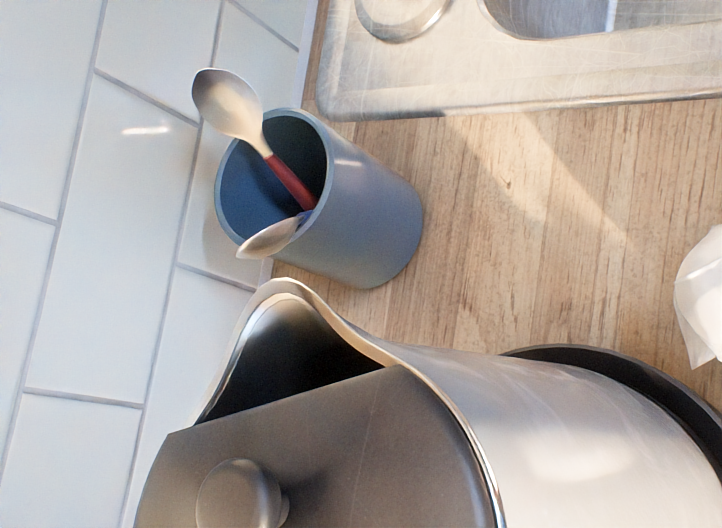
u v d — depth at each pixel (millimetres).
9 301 419
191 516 269
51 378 439
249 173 490
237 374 295
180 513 272
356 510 242
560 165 483
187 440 281
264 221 500
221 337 534
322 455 252
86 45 450
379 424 246
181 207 504
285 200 517
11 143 418
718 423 395
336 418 254
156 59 486
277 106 569
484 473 238
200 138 515
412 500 236
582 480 279
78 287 450
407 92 539
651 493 316
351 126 558
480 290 490
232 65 535
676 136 455
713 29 456
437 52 535
